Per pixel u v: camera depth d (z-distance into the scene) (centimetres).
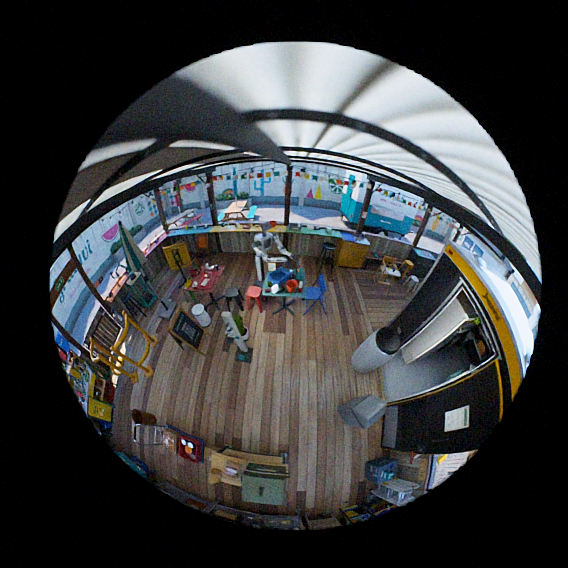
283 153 121.5
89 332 89.5
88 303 199.2
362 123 30.2
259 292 284.8
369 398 141.2
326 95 19.6
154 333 230.7
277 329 282.8
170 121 6.0
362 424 118.4
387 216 527.4
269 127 53.2
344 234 387.1
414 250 393.0
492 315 49.0
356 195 490.7
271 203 831.2
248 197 759.2
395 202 477.4
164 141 9.4
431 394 95.5
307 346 262.2
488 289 56.7
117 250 384.9
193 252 446.3
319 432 153.8
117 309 193.6
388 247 418.0
